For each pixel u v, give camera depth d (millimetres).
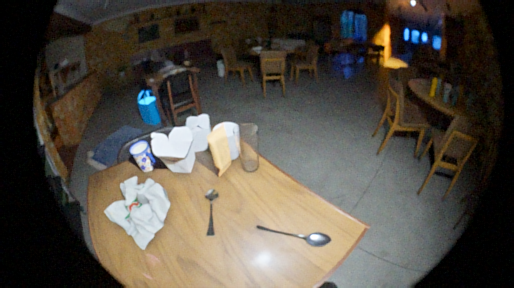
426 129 1869
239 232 351
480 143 973
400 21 8318
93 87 3194
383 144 1537
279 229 359
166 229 325
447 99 1023
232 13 6675
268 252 298
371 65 5637
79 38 2792
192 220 370
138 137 667
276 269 253
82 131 1949
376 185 1253
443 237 428
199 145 643
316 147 1854
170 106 1935
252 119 2479
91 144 1713
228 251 296
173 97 2129
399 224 819
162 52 5221
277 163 1664
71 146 1514
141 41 4631
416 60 3146
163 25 5023
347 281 533
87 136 1889
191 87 2007
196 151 652
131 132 2123
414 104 1664
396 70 5115
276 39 6150
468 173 840
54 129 1809
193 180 512
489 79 845
